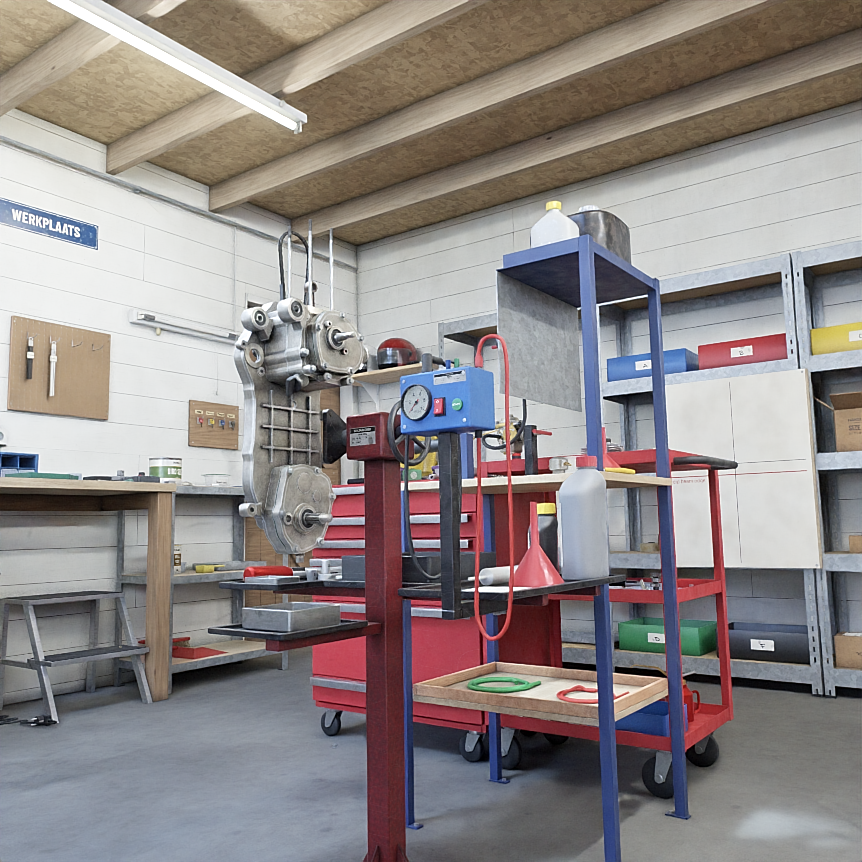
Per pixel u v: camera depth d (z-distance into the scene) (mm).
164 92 3455
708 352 3582
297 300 1296
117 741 2704
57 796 2149
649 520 4036
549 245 1788
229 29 3030
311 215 4791
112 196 3916
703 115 3461
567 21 3022
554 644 2660
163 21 2974
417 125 3562
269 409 1370
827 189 3680
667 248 4104
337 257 5214
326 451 1463
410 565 1488
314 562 2719
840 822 1854
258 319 1352
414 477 2622
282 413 1395
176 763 2433
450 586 1190
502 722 2270
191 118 3525
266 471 1354
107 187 3898
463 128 3819
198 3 2877
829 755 2381
